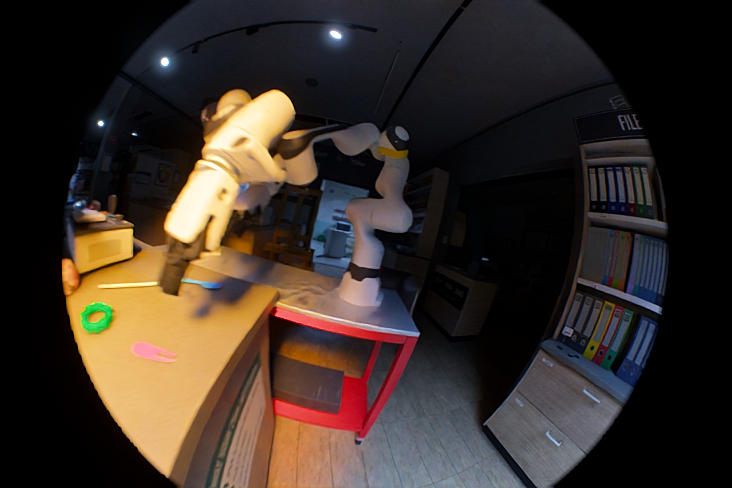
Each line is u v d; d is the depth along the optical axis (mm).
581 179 617
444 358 1571
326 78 1620
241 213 428
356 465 444
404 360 511
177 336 155
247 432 218
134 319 109
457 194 2549
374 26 749
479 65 864
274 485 208
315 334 1603
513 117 1261
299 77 1591
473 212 4874
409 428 730
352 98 2027
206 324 218
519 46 390
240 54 932
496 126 1578
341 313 525
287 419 647
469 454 454
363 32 840
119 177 1680
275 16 511
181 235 134
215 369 148
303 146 416
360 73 1479
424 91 1568
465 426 699
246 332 252
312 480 305
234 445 139
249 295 375
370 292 626
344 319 493
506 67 710
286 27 702
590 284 420
